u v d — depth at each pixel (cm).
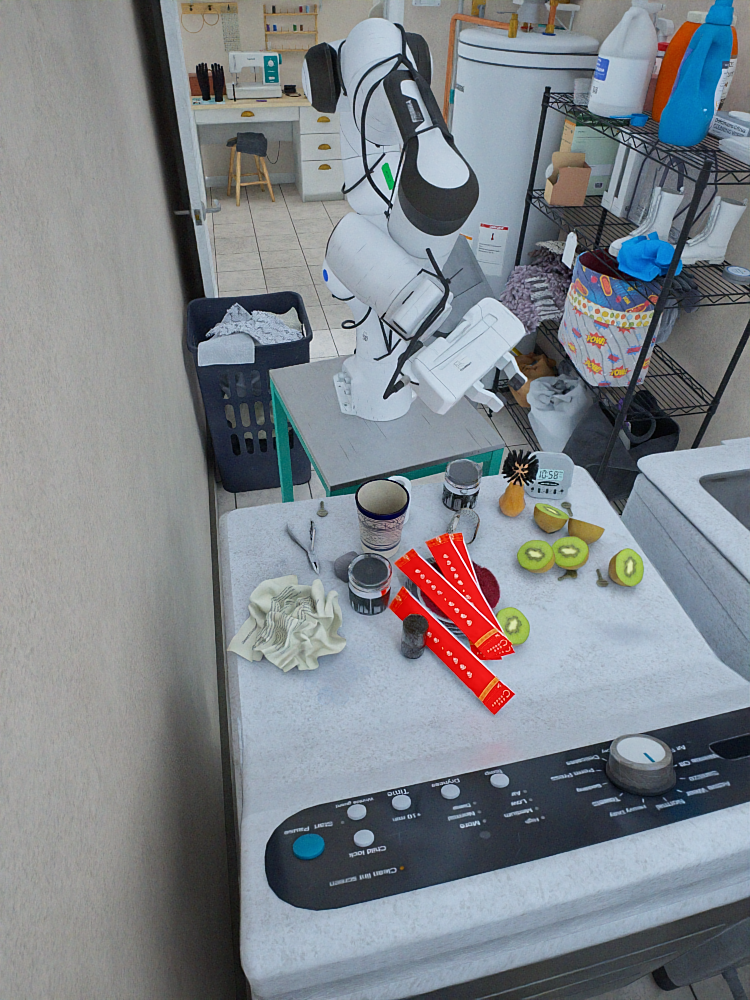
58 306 69.3
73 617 61.0
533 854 54.2
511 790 62.8
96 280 90.3
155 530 113.5
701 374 209.3
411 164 74.3
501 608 92.2
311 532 102.6
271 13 461.0
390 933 49.4
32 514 53.7
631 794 60.3
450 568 91.6
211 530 224.9
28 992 39.4
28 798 44.6
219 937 117.8
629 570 93.9
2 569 46.0
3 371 51.1
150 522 109.6
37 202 65.6
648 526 116.6
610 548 101.5
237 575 95.6
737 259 186.5
